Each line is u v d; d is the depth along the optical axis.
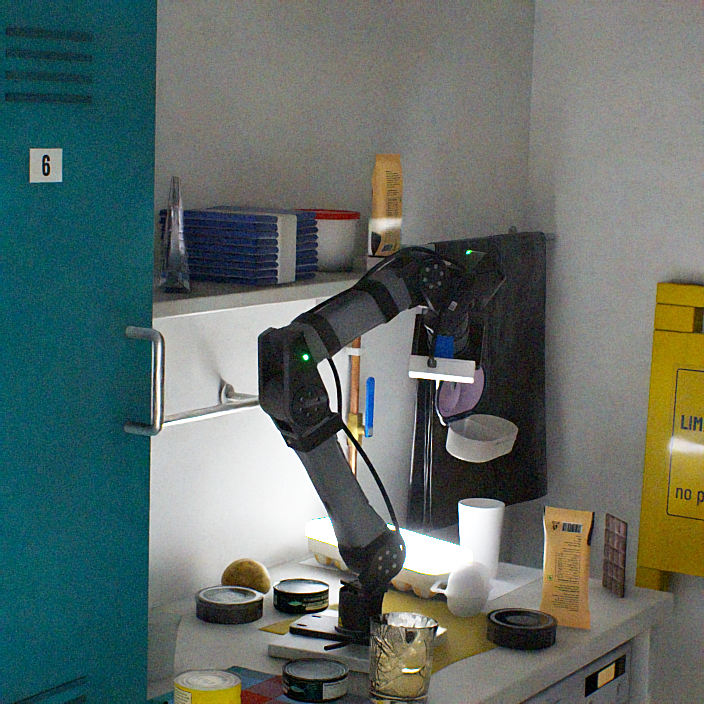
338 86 2.895
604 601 2.705
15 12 1.613
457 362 2.396
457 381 2.600
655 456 3.331
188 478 2.652
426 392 3.094
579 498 3.514
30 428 1.686
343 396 3.002
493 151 3.374
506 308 3.290
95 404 1.763
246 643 2.437
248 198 2.712
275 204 2.775
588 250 3.450
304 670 2.222
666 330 3.310
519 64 3.430
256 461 2.800
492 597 2.706
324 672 2.217
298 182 2.823
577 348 3.484
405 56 3.065
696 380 3.278
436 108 3.174
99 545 1.790
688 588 3.405
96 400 1.764
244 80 2.673
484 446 2.547
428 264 2.356
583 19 3.408
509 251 3.280
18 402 1.668
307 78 2.816
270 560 2.862
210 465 2.697
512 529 3.605
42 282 1.680
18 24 1.618
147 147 1.793
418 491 3.145
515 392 3.343
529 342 3.365
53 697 1.753
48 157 1.669
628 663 2.778
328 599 2.612
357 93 2.946
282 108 2.765
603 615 2.628
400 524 3.211
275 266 2.433
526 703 2.478
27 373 1.675
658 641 3.450
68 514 1.745
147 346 1.824
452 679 2.308
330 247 2.633
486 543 2.802
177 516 2.638
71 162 1.698
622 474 3.458
